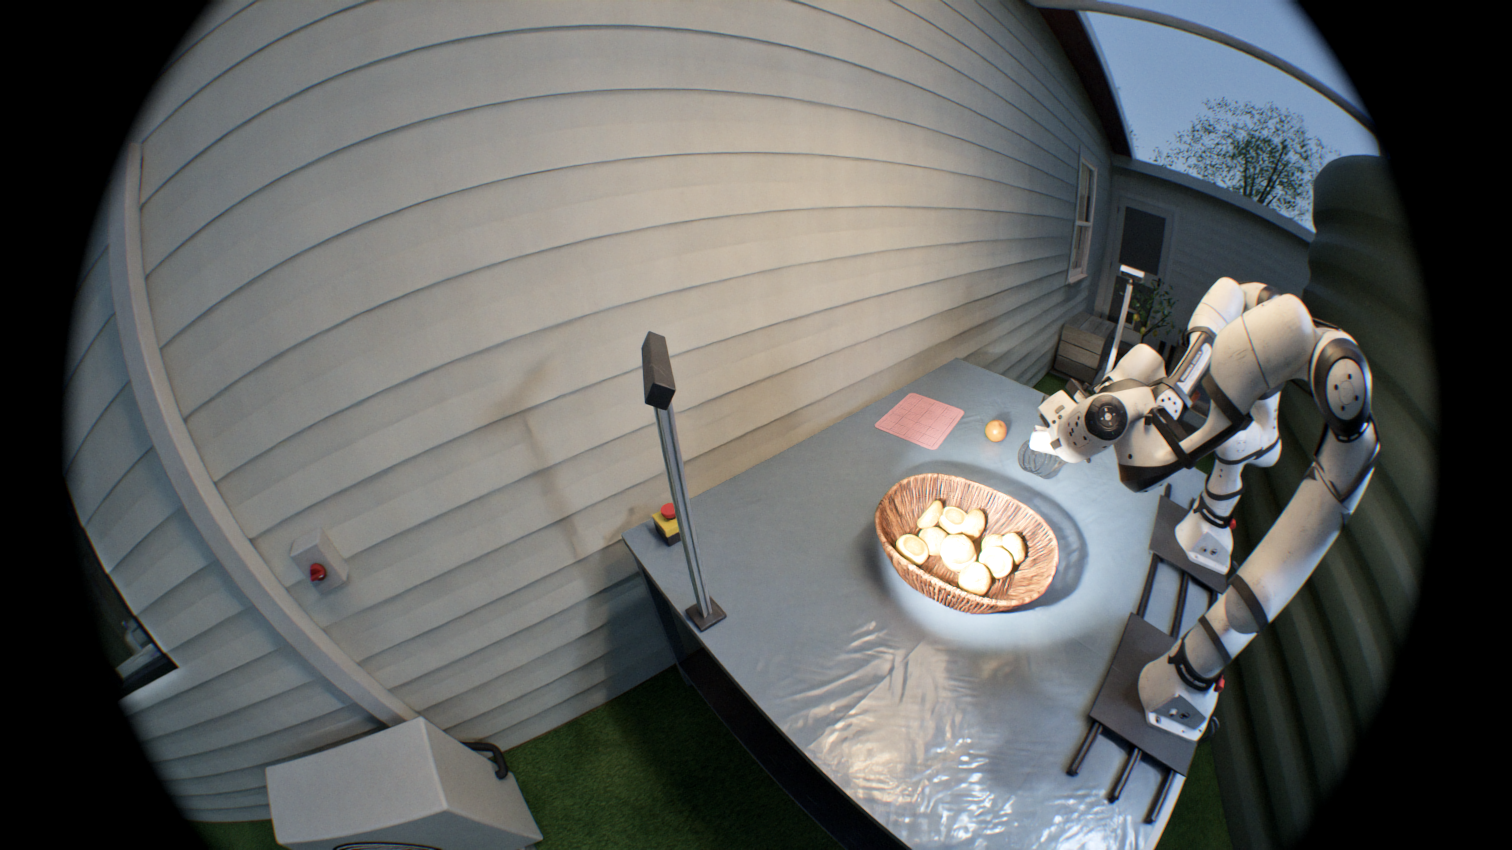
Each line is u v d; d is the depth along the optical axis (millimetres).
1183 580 642
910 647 698
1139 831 251
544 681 1117
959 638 697
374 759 541
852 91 945
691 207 846
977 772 469
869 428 1333
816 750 551
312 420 500
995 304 2062
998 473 1100
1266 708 436
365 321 528
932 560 856
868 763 521
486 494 812
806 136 933
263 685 441
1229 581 305
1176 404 559
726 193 882
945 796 447
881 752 534
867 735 564
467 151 525
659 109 700
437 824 501
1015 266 2086
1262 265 2193
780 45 765
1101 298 4456
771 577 871
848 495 1076
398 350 589
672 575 884
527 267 695
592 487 983
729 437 1199
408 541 716
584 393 880
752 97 801
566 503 951
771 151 893
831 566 886
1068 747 453
